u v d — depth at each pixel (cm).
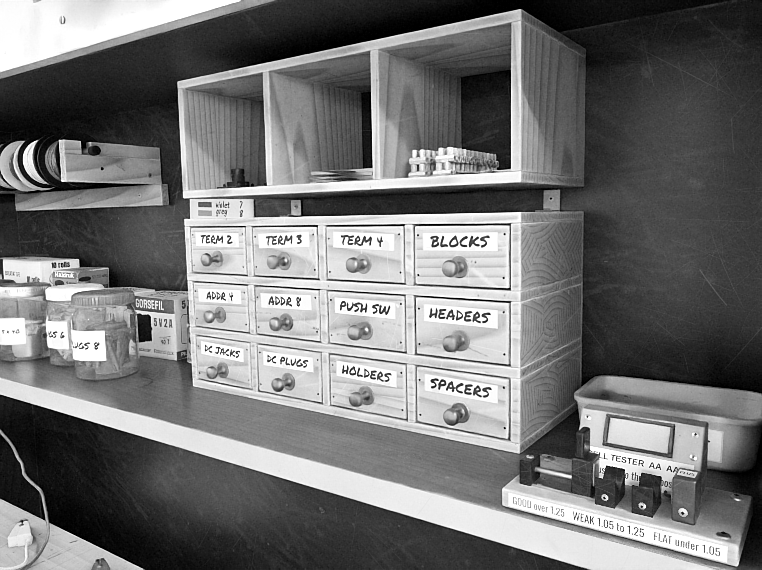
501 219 47.9
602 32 56.3
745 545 35.1
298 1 48.7
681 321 54.9
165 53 63.2
